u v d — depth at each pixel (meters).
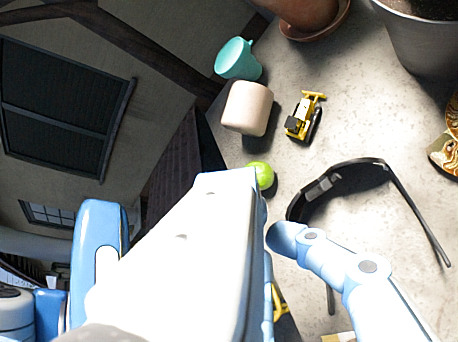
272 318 0.060
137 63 1.020
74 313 0.081
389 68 0.162
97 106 1.151
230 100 0.290
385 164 0.135
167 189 0.986
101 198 1.759
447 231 0.074
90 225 0.152
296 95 0.280
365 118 0.181
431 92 0.116
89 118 1.188
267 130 0.312
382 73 0.169
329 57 0.242
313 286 0.160
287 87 0.300
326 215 0.187
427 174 0.107
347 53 0.216
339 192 0.184
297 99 0.276
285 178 0.254
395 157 0.141
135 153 1.492
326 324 0.122
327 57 0.245
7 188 1.181
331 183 0.175
